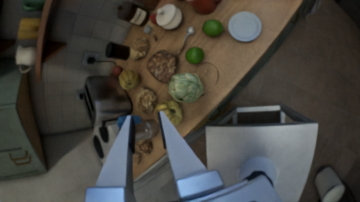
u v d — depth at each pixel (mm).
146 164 592
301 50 756
